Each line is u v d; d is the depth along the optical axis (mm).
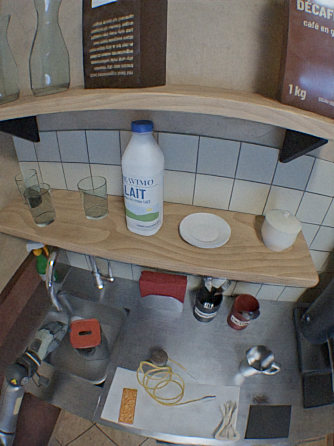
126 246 497
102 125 544
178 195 619
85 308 856
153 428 455
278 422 429
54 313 790
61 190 687
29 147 614
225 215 596
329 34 198
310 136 318
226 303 819
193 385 570
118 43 289
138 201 466
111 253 486
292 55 251
